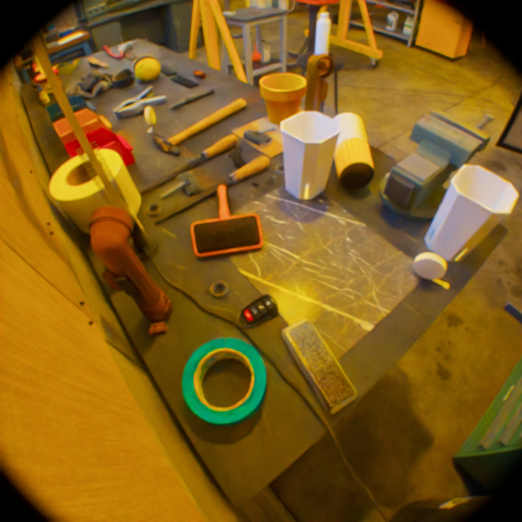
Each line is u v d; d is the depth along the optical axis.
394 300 0.468
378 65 3.265
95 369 0.254
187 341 0.447
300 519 0.962
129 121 0.863
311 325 0.424
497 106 2.696
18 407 0.121
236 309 0.475
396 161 0.683
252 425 0.375
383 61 3.351
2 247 0.210
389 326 0.445
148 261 0.540
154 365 0.427
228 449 0.359
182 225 0.590
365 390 0.393
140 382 0.375
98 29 2.931
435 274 0.467
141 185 0.672
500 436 0.773
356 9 5.260
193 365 0.387
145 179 0.684
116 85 1.014
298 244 0.544
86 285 0.435
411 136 0.541
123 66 1.187
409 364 1.271
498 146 2.163
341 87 2.888
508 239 1.653
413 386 1.215
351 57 3.432
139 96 0.894
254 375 0.376
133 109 0.858
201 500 0.271
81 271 0.461
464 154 0.477
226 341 0.404
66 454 0.132
